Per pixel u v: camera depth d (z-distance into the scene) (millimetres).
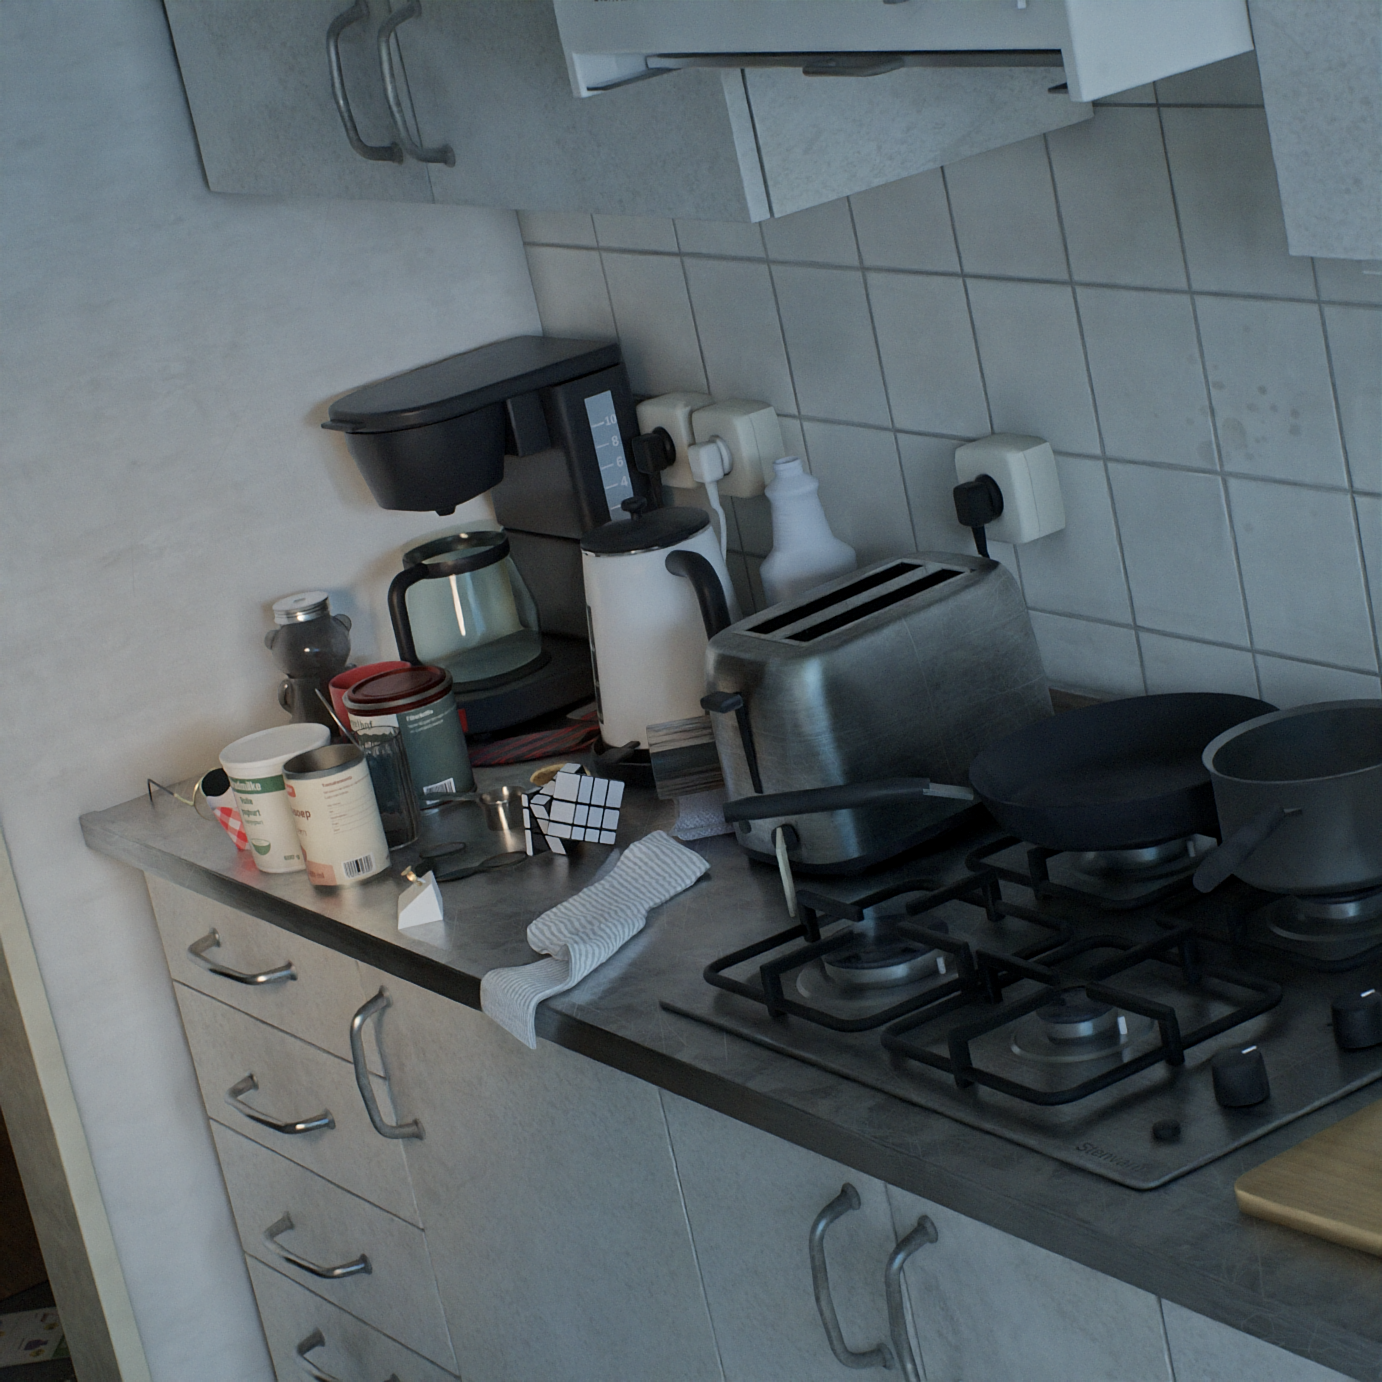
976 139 2959
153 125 3638
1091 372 3131
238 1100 3588
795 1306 2843
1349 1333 2176
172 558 3708
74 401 3633
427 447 3605
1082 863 2975
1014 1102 2571
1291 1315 2219
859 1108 2630
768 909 3049
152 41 3626
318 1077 3501
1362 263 2347
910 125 2924
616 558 3386
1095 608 3235
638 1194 3008
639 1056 2829
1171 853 2942
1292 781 2671
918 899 2861
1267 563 3018
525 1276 3249
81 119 3599
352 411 3627
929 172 3231
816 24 2470
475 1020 3163
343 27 3259
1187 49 2297
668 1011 2880
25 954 3669
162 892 3686
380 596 3835
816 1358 2842
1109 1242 2361
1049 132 3073
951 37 2352
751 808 2967
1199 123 2912
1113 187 3026
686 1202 2941
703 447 3563
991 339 3234
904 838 3089
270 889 3349
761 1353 2917
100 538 3666
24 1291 4899
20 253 3584
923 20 2371
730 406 3582
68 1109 3714
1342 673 2984
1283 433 2948
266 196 3710
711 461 3566
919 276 3293
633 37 2664
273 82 3463
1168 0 2285
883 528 3473
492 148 3160
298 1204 3652
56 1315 4785
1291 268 2877
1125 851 2941
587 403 3669
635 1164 2995
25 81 3564
